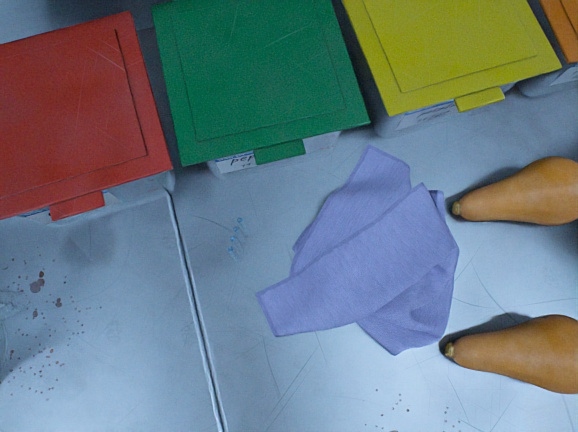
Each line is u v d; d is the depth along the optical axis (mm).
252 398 401
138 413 397
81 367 407
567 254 438
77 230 443
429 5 397
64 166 354
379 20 393
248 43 386
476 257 437
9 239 440
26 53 383
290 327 408
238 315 421
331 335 416
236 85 375
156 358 410
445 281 413
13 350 411
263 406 399
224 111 368
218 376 406
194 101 370
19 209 346
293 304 419
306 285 420
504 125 476
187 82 375
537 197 398
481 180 459
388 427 394
